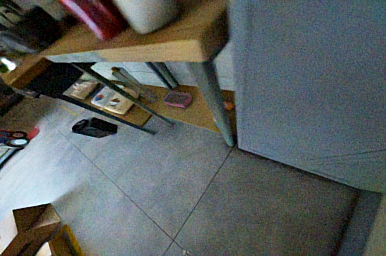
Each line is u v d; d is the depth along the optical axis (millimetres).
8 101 4108
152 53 179
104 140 1504
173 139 1148
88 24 221
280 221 656
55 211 1245
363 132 195
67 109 2332
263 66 153
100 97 1362
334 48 107
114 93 1355
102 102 1313
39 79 526
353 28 91
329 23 94
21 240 975
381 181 369
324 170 511
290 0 90
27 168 1842
